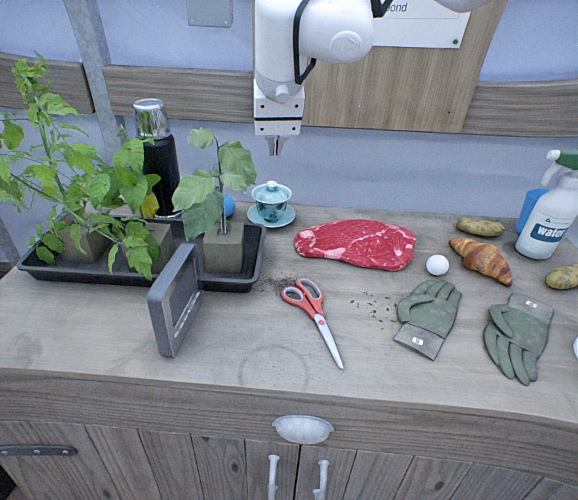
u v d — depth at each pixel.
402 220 0.971
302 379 0.600
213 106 0.952
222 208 0.680
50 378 0.624
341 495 0.800
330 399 0.588
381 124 0.932
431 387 0.594
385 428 0.631
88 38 0.899
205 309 0.712
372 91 0.889
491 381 0.606
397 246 0.853
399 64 0.851
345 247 0.846
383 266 0.801
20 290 0.740
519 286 0.784
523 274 0.814
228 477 0.794
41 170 0.590
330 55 0.501
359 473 0.734
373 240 0.869
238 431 0.677
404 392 0.587
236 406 0.629
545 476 0.664
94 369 0.605
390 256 0.824
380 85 0.880
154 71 0.915
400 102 0.898
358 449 0.685
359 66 0.860
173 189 0.898
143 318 0.692
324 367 0.618
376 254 0.829
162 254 0.755
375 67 0.858
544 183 0.782
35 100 0.626
